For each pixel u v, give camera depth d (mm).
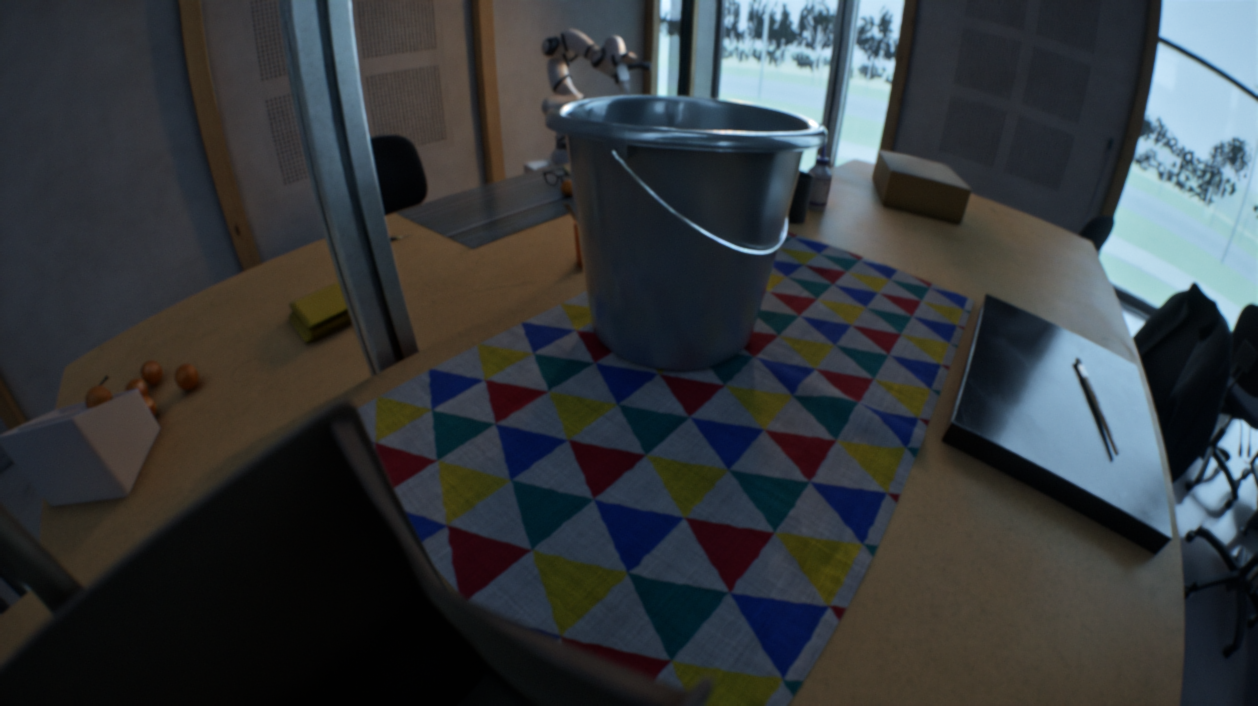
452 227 1271
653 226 418
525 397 502
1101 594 285
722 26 4291
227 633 104
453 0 2375
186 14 1279
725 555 356
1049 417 436
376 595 160
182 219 1788
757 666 283
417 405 486
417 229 1274
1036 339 570
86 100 1109
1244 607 659
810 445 451
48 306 1290
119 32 1086
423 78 2510
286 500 112
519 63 2956
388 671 185
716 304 475
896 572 336
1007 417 438
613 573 343
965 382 487
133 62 1228
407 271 1056
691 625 309
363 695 174
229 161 1812
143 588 75
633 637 302
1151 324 1054
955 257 869
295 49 327
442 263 1087
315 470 118
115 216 1479
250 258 2111
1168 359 964
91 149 1240
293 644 129
